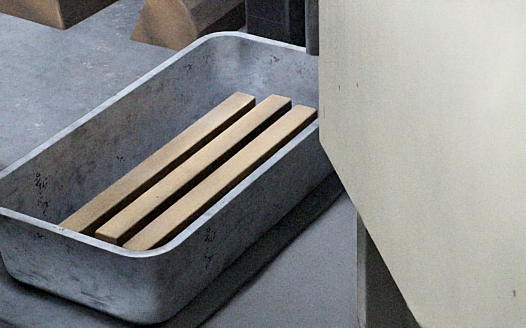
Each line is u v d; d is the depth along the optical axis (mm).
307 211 771
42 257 694
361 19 530
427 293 495
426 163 474
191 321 689
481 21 401
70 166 760
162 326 686
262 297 709
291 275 725
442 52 440
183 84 836
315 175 779
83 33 978
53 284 701
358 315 685
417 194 489
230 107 822
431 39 449
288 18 918
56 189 754
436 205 469
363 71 538
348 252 741
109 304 685
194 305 700
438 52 444
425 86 462
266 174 715
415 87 474
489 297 429
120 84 910
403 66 484
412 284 513
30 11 993
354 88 555
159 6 939
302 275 724
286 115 812
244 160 769
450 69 435
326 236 755
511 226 401
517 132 386
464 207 440
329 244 748
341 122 585
